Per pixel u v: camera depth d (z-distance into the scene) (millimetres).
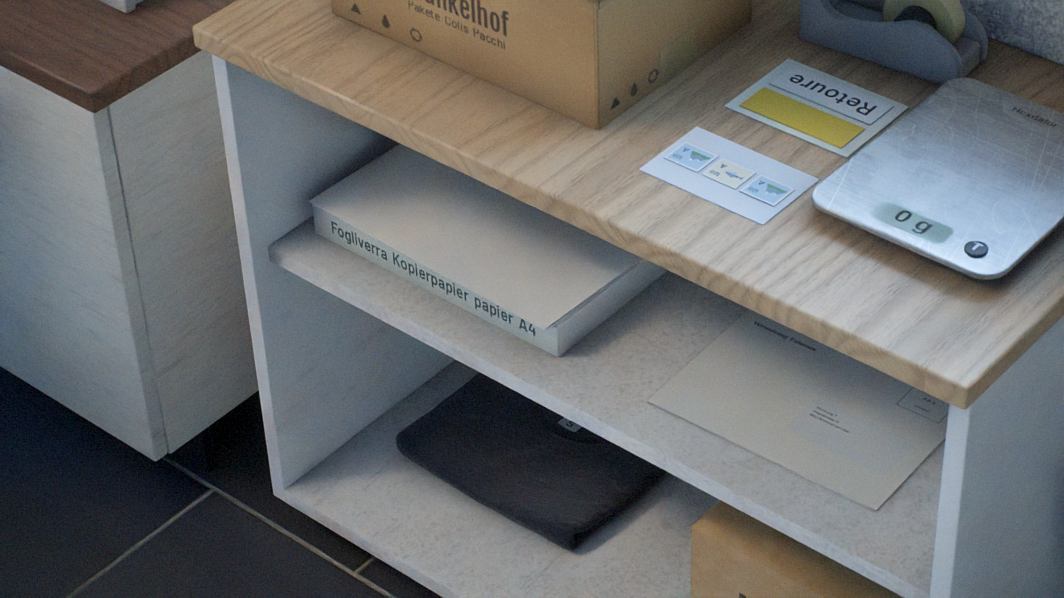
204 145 2300
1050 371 1762
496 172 1865
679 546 2304
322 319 2326
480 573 2284
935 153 1827
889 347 1673
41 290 2411
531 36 1894
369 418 2457
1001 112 1868
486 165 1870
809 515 1902
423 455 2388
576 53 1868
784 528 1908
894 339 1680
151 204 2273
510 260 2120
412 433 2410
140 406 2395
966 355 1664
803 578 2069
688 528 2323
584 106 1894
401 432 2415
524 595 2259
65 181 2263
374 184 2220
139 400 2390
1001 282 1727
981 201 1776
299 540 2426
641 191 1832
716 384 2031
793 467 1945
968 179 1799
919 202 1778
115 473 2516
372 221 2174
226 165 2337
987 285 1725
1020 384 1723
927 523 1891
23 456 2542
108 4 2260
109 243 2267
